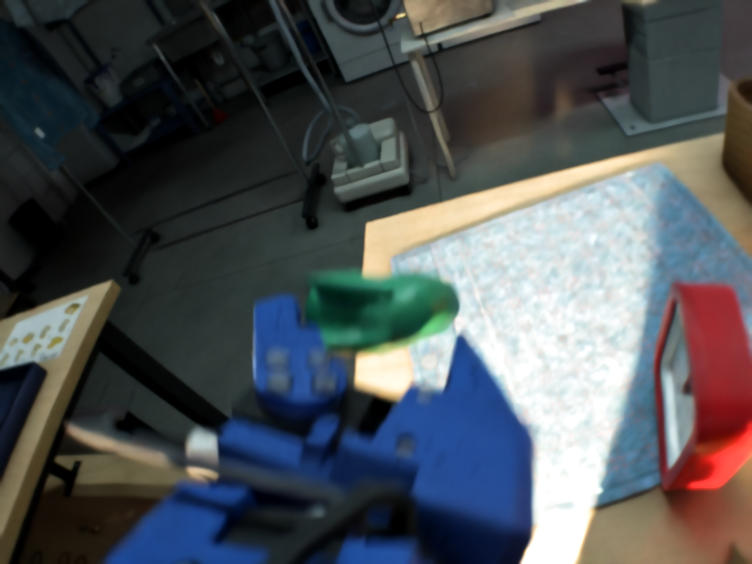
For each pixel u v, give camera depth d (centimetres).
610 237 44.4
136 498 112.3
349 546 5.7
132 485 115.8
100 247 309.1
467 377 13.3
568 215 48.5
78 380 67.4
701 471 23.2
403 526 7.0
